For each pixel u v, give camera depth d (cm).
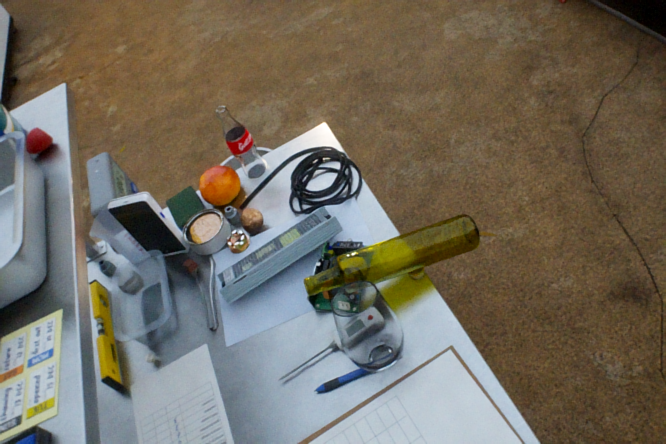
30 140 79.3
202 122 287.1
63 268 63.4
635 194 181.3
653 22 218.0
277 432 79.1
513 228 188.0
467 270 183.6
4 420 52.0
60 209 70.8
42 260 63.4
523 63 237.3
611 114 205.0
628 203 180.1
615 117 203.6
